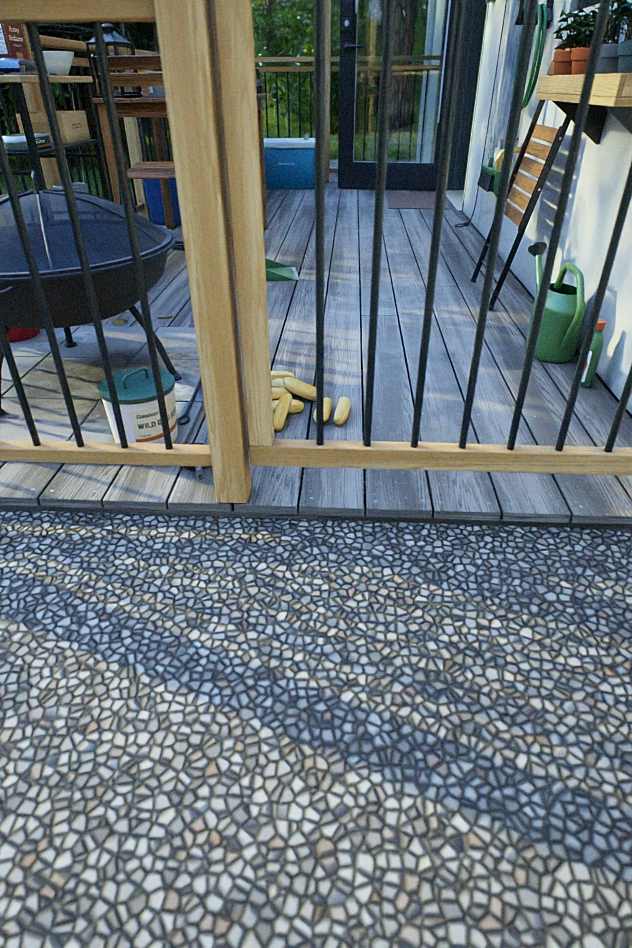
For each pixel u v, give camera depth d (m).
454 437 1.515
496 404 1.668
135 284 1.494
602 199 1.834
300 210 4.217
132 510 1.324
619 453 1.183
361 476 1.369
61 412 1.605
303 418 1.607
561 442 1.179
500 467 1.210
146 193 3.706
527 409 1.642
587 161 1.959
